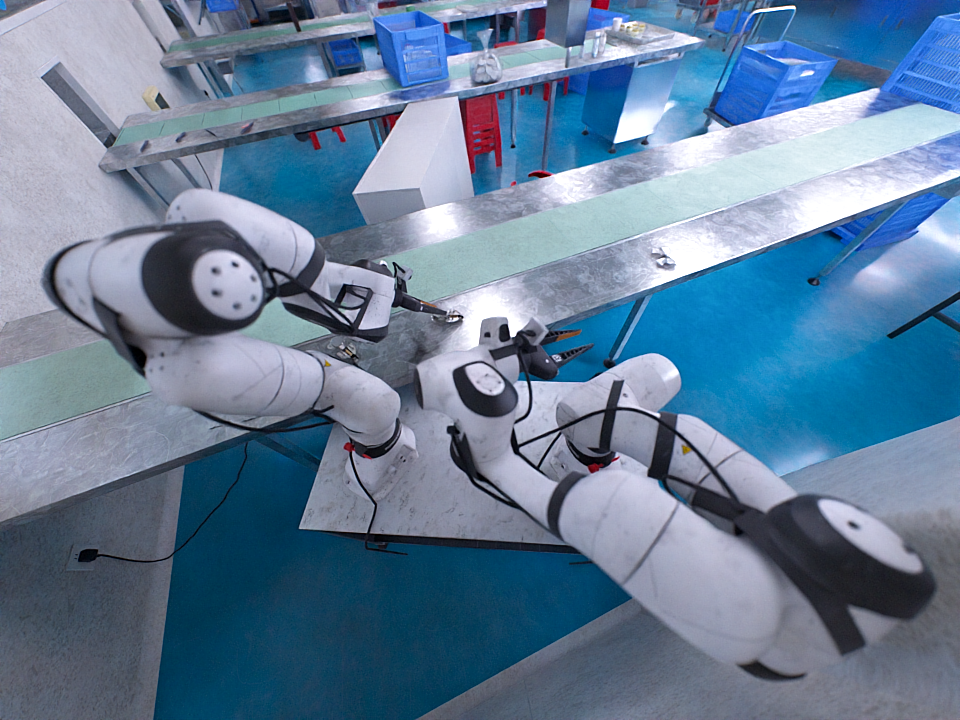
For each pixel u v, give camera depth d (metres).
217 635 1.220
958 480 0.397
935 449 0.570
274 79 5.037
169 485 1.522
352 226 2.691
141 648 1.178
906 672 0.415
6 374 0.991
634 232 1.234
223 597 1.287
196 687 1.142
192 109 2.236
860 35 3.699
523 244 1.226
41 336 1.078
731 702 0.533
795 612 0.278
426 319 1.038
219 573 1.334
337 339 0.961
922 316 1.675
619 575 0.313
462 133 2.213
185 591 1.304
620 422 0.510
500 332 0.534
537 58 2.505
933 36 1.720
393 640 1.188
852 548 0.261
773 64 2.649
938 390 1.631
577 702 0.771
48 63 1.727
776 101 2.732
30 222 1.341
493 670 1.129
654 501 0.319
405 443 0.830
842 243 2.283
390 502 0.829
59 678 0.950
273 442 1.114
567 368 1.810
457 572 1.296
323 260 0.505
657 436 0.472
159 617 1.255
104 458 0.824
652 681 0.704
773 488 0.388
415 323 1.031
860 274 2.106
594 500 0.337
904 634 0.411
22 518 0.768
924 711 0.375
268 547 1.379
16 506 0.767
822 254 2.229
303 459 1.285
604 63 2.406
